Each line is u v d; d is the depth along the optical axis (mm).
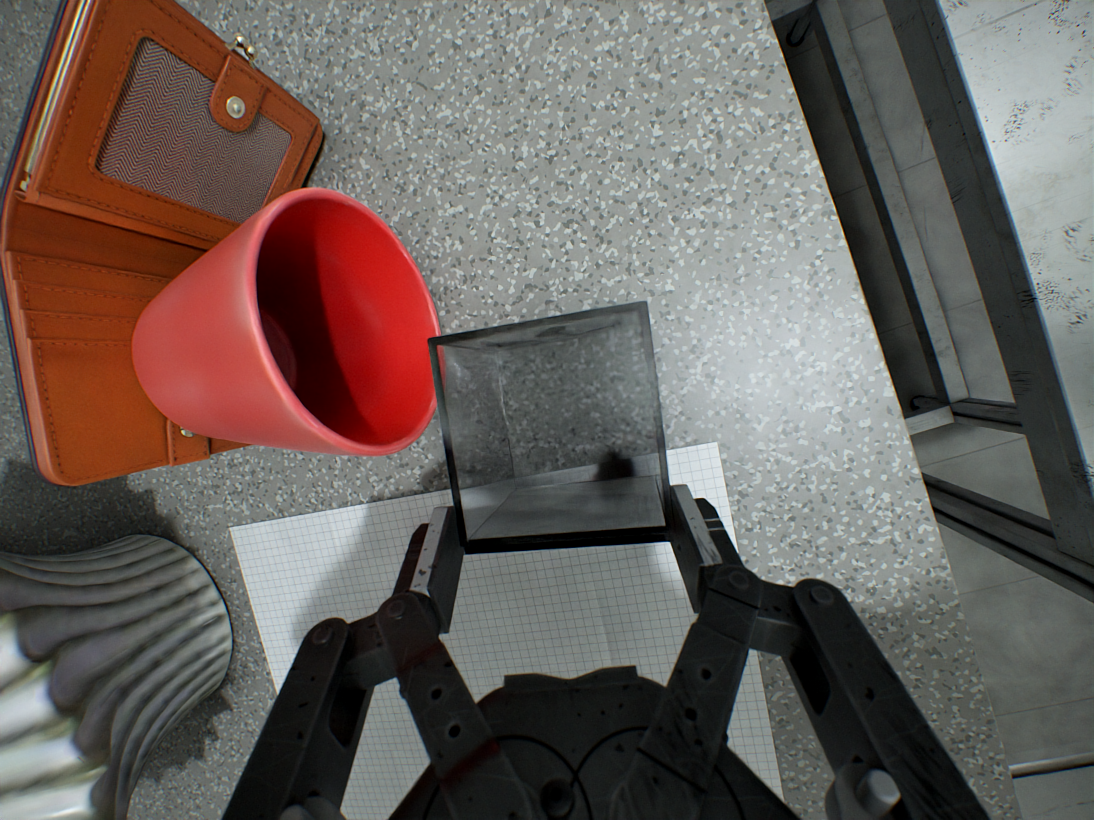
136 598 234
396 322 228
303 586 265
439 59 215
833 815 81
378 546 252
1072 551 374
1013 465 963
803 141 189
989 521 467
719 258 201
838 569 206
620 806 71
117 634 211
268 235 174
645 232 206
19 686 150
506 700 95
